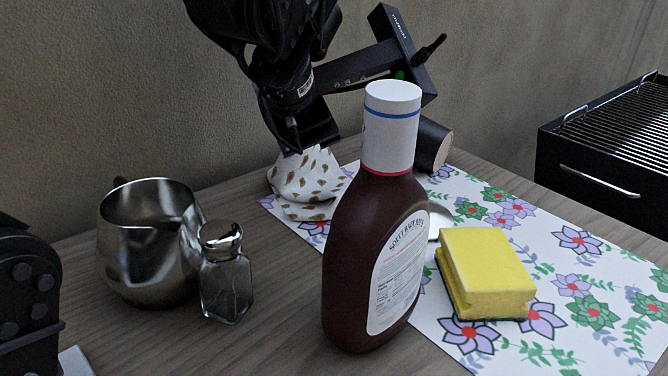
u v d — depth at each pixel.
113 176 0.585
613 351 0.443
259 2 0.372
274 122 0.531
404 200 0.362
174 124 0.610
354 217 0.360
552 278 0.525
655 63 1.862
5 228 0.262
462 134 1.106
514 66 1.130
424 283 0.511
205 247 0.408
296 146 0.541
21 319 0.264
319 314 0.470
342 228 0.363
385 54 0.514
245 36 0.394
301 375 0.410
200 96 0.617
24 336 0.263
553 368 0.425
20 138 0.499
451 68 0.963
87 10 0.490
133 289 0.434
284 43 0.417
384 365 0.422
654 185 0.819
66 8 0.477
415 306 0.482
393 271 0.384
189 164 0.650
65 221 0.570
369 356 0.430
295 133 0.515
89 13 0.492
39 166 0.524
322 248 0.554
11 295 0.255
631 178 0.844
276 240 0.566
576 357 0.436
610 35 1.439
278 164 0.630
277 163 0.632
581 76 1.427
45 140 0.516
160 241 0.416
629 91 1.204
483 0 0.936
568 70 1.346
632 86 1.228
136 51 0.540
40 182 0.532
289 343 0.439
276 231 0.580
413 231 0.388
